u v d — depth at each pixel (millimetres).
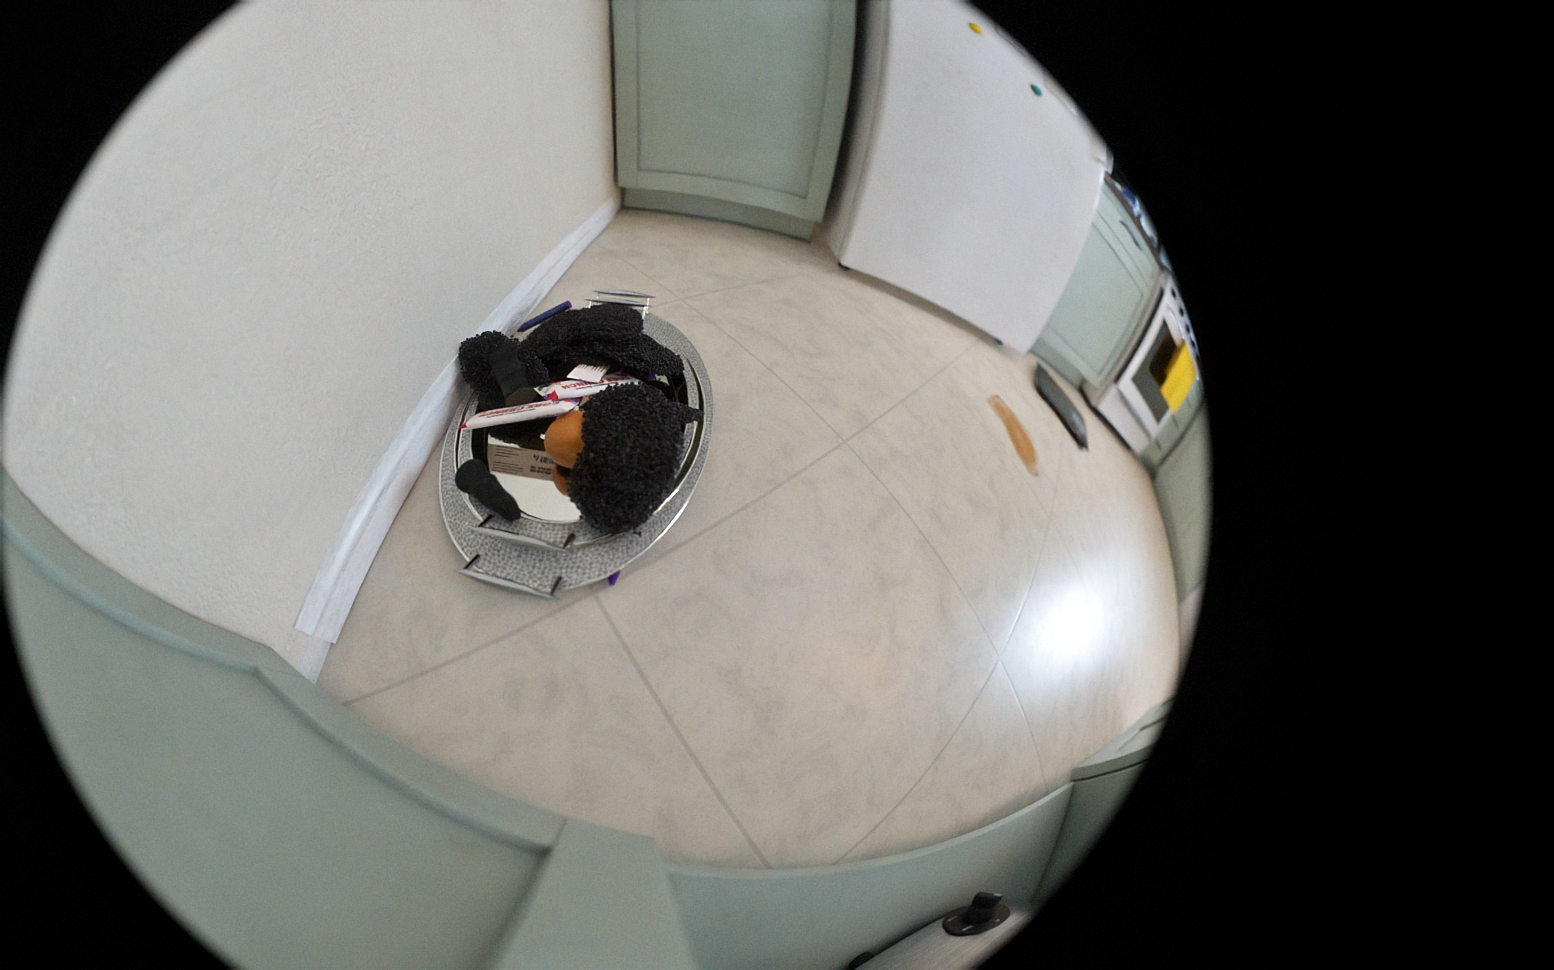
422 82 198
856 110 448
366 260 271
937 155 349
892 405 501
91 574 53
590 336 480
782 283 709
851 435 466
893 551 369
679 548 389
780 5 238
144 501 115
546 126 449
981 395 531
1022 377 595
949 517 386
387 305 323
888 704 275
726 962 89
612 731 293
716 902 125
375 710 296
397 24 110
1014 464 430
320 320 248
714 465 444
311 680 297
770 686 306
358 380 318
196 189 77
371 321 309
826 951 73
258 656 188
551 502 422
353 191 216
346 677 312
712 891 131
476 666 327
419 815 123
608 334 459
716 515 408
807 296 682
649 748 283
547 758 280
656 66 512
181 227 83
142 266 66
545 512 415
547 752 283
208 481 174
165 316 103
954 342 637
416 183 282
